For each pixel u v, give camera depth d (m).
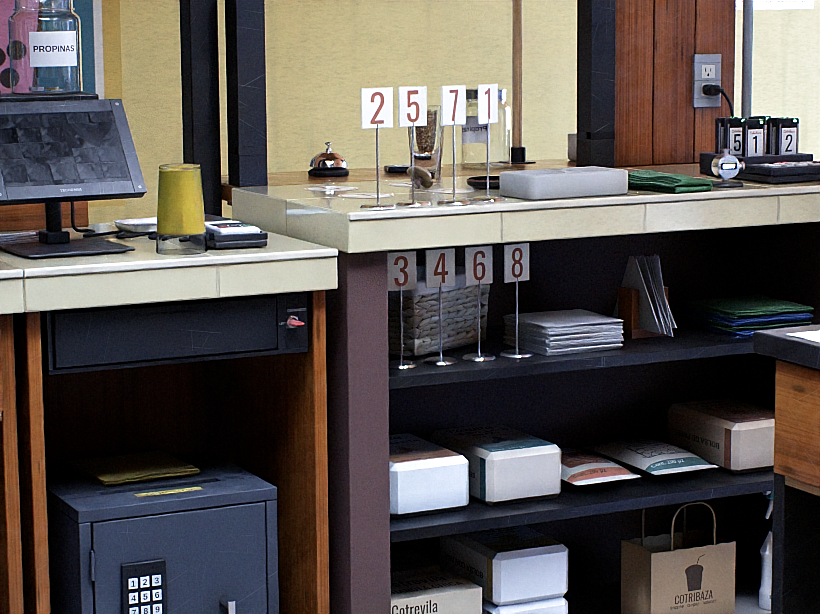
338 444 3.641
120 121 3.560
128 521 3.464
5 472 3.329
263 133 4.015
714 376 4.454
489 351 3.882
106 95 5.409
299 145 5.674
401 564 4.000
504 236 3.648
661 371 4.390
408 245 3.566
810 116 6.432
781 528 2.771
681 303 4.390
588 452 4.085
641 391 4.374
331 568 3.710
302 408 3.609
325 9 5.655
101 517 3.444
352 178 4.178
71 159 3.483
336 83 5.699
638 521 4.415
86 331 3.355
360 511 3.626
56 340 3.335
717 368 4.454
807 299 4.188
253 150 4.010
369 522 3.637
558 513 3.821
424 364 3.750
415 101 3.603
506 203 3.653
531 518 3.796
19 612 3.371
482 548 3.910
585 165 4.374
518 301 4.211
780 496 2.766
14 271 3.257
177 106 5.502
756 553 4.414
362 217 3.515
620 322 4.041
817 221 3.952
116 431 3.972
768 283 4.304
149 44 5.444
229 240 3.504
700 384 4.440
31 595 3.405
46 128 3.492
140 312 3.392
